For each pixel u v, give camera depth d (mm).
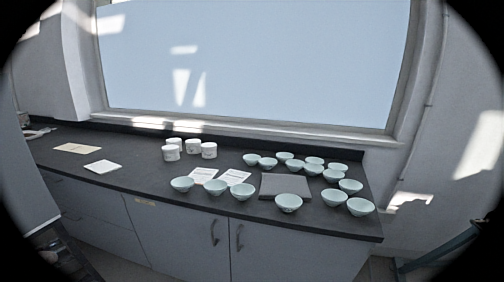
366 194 814
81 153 1142
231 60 1247
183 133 1367
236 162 1086
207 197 783
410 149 1035
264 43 1157
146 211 887
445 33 772
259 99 1298
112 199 929
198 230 838
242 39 1180
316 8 1012
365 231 611
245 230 759
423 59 862
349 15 984
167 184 864
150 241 993
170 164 1047
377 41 998
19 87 1757
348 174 979
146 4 1239
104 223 1061
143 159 1096
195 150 1173
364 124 1185
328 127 1230
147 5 1240
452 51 809
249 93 1300
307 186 842
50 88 1438
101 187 916
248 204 747
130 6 1272
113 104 1649
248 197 747
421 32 861
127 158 1102
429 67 867
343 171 933
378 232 604
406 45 951
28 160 668
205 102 1410
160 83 1447
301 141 1186
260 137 1247
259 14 1098
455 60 820
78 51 1362
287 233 708
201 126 1305
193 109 1458
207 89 1367
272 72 1211
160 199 785
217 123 1326
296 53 1133
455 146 962
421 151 1023
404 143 1016
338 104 1181
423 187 1091
